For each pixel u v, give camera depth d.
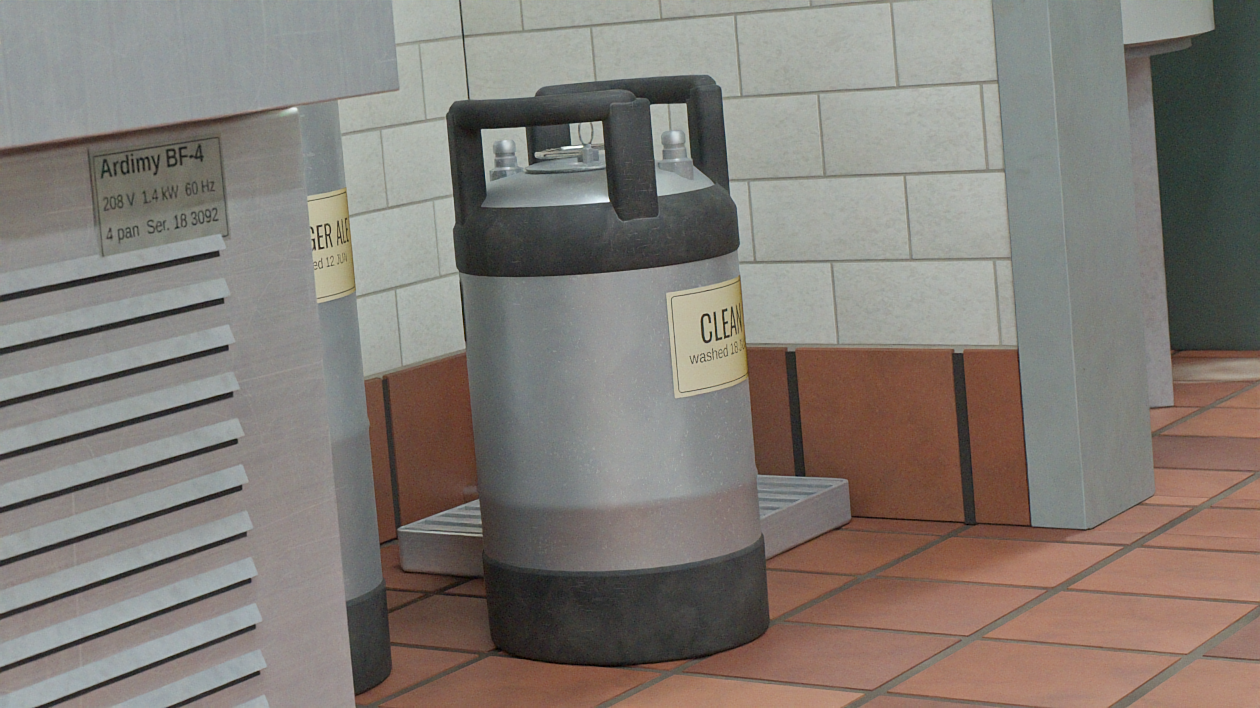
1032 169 2.293
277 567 1.369
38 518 1.237
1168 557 2.177
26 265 1.235
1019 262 2.311
